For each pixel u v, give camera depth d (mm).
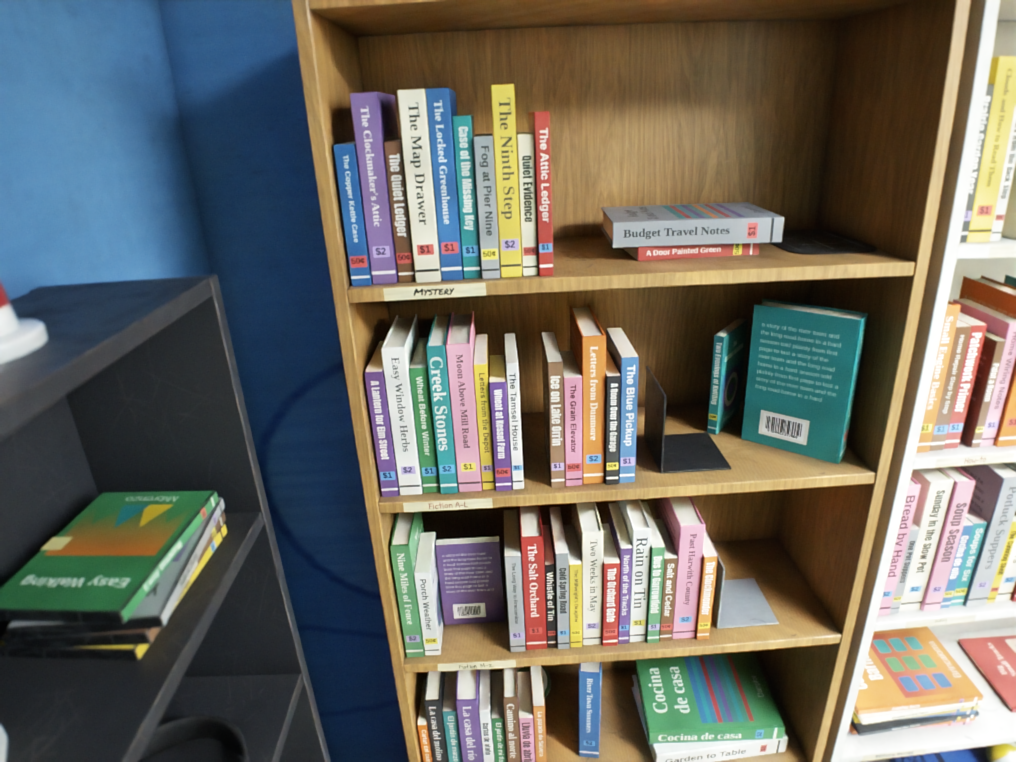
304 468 1243
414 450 932
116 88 821
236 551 685
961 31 721
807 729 1213
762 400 1025
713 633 1096
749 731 1214
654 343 1160
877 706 1204
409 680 1113
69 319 532
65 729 477
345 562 1329
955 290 1138
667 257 896
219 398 699
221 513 705
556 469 948
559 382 896
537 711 1145
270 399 1186
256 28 954
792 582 1201
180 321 665
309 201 1054
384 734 1527
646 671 1356
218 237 1071
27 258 649
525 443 1093
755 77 995
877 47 875
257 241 1076
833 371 939
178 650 554
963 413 942
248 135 1012
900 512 977
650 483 959
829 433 973
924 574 1057
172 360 681
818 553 1149
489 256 827
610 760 1244
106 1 799
